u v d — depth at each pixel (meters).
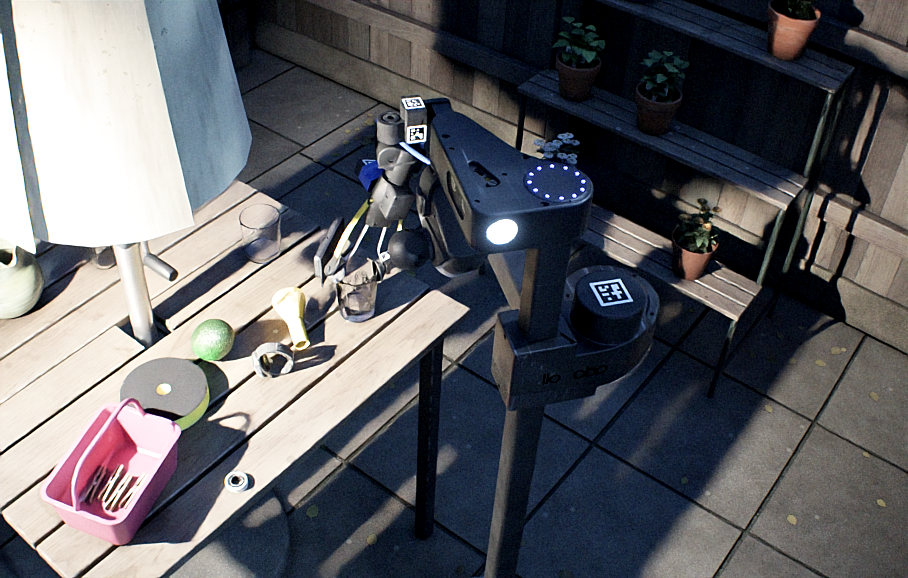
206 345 1.631
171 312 1.777
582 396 1.155
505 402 1.140
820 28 2.440
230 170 1.459
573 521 2.349
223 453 1.542
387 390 2.645
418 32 3.376
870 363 2.794
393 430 2.541
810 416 2.629
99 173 1.281
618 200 3.259
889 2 2.313
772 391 2.696
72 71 1.192
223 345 1.636
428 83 3.540
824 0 2.428
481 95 3.402
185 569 2.123
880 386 2.724
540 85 2.707
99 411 1.481
